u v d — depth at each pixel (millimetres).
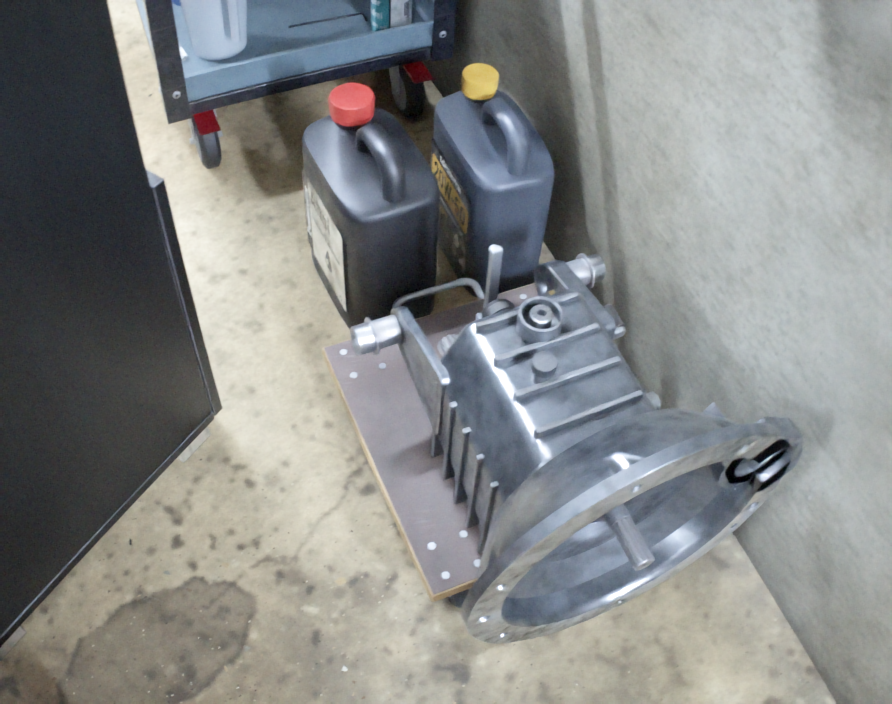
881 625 786
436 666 910
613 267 1121
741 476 787
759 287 845
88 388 807
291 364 1143
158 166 1368
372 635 928
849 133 664
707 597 969
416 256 1084
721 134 828
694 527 876
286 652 910
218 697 873
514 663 916
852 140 663
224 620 928
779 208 780
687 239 942
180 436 997
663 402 1099
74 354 766
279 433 1079
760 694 897
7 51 545
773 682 905
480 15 1258
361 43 1280
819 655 902
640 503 833
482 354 796
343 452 1067
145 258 795
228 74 1224
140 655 894
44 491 813
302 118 1452
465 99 1122
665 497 856
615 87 982
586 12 986
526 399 763
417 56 1341
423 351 852
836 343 757
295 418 1093
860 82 634
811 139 710
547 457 731
